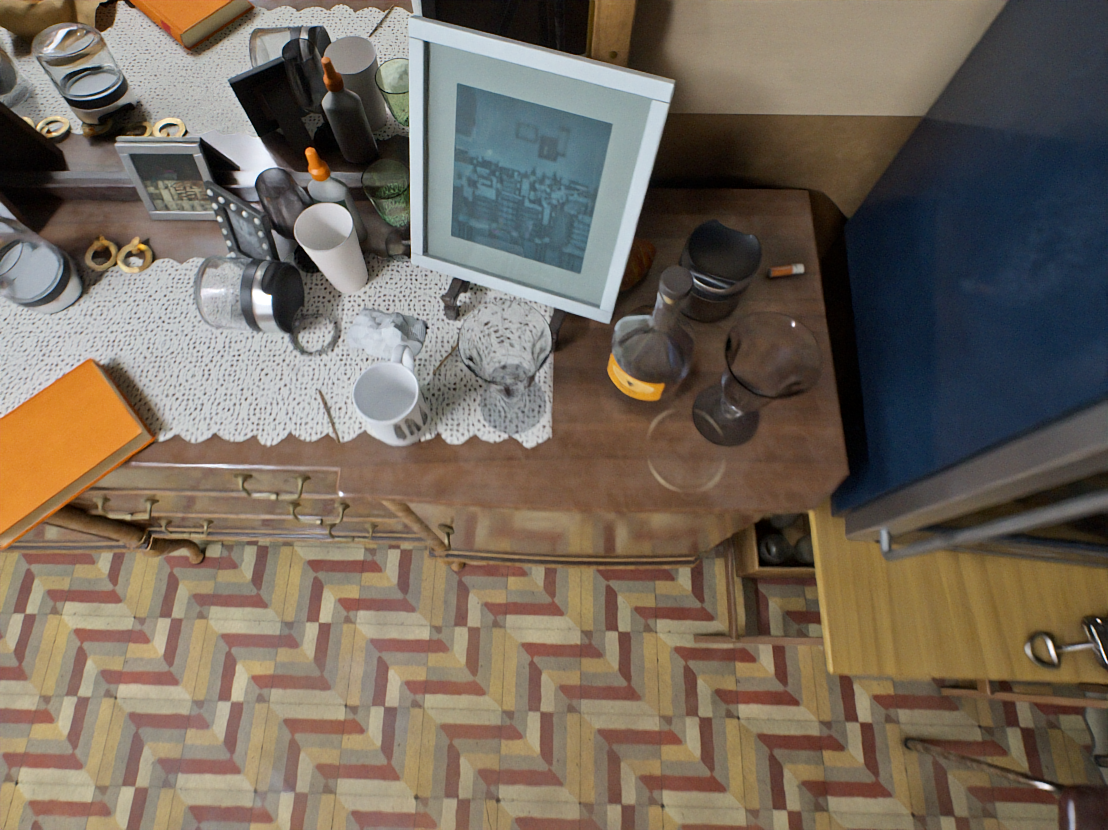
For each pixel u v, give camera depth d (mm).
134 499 1140
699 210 944
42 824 1500
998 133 665
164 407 847
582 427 831
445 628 1637
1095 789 1082
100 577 1694
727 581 1556
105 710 1582
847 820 1480
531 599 1659
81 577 1694
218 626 1647
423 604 1658
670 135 904
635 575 1675
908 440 775
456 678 1596
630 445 821
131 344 880
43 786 1528
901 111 852
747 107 853
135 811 1507
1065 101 574
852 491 908
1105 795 1075
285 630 1641
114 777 1532
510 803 1501
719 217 939
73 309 902
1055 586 953
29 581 1692
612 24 680
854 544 978
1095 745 1524
